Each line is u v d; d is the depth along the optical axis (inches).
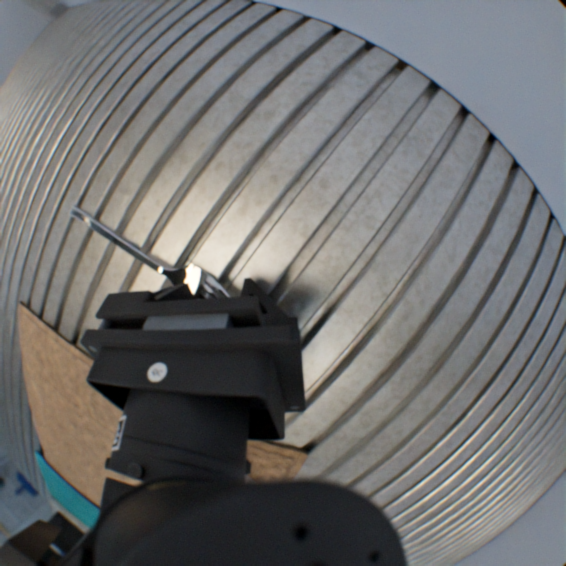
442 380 6.45
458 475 6.72
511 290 5.89
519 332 5.96
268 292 6.76
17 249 8.06
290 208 6.43
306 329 7.20
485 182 5.66
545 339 5.80
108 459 2.71
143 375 3.30
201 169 7.03
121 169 6.91
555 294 5.59
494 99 4.11
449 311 6.23
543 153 3.97
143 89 6.44
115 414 7.72
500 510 6.73
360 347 6.75
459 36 3.04
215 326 3.87
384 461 7.05
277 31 5.74
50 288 7.70
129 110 6.57
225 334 3.60
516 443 6.44
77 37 6.40
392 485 7.02
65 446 8.76
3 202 7.90
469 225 5.90
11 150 7.66
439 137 5.70
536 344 6.12
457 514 6.95
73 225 7.25
